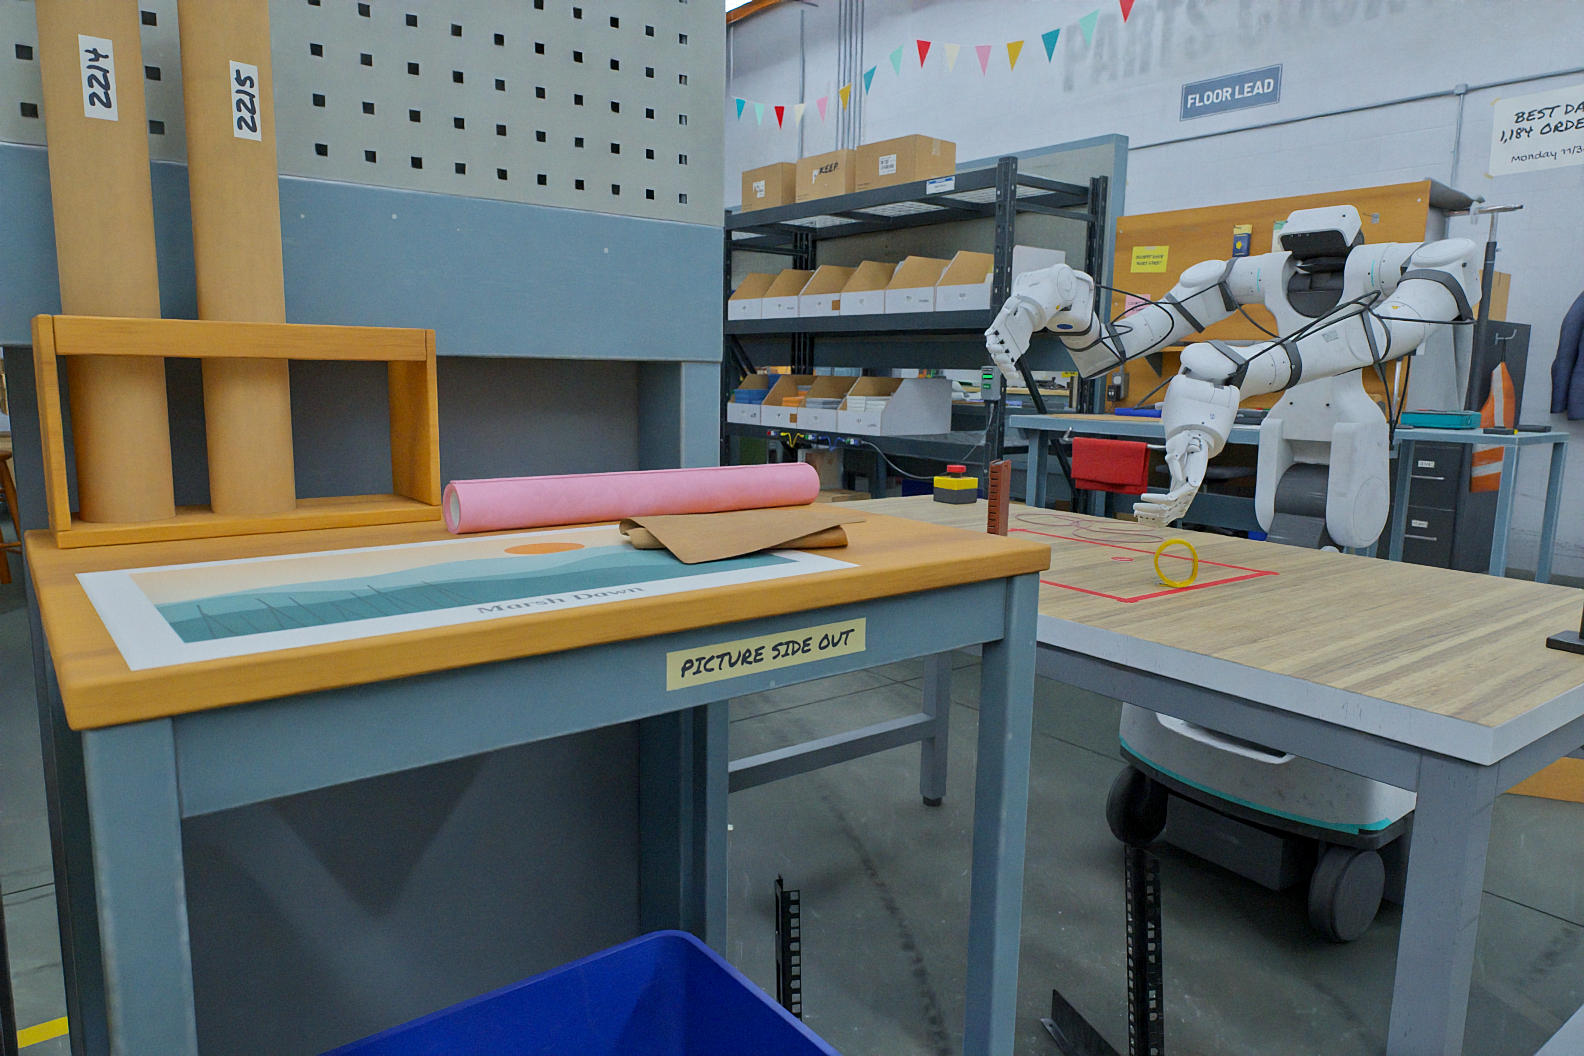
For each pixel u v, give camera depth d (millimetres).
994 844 787
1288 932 1926
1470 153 5730
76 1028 896
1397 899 1918
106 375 691
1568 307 5434
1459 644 1122
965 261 4331
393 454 880
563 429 1104
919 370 8911
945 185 4147
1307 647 1098
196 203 724
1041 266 4189
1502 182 5622
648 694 576
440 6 876
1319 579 1469
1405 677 994
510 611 526
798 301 4956
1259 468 2108
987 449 4083
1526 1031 1646
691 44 1027
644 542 702
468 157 907
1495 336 5262
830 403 4973
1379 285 1867
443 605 536
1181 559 1607
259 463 754
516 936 1149
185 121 722
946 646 724
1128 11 6406
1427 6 5838
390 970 1064
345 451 970
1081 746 2866
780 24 10353
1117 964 1812
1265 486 2101
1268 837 1965
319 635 473
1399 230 3395
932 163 4448
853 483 5939
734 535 698
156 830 427
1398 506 3357
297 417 941
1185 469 1458
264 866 975
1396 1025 947
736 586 597
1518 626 1210
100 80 666
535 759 1135
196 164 719
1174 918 1968
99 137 670
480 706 515
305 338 742
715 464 1115
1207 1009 1688
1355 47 6153
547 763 1145
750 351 6313
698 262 1064
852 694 3285
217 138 714
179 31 713
